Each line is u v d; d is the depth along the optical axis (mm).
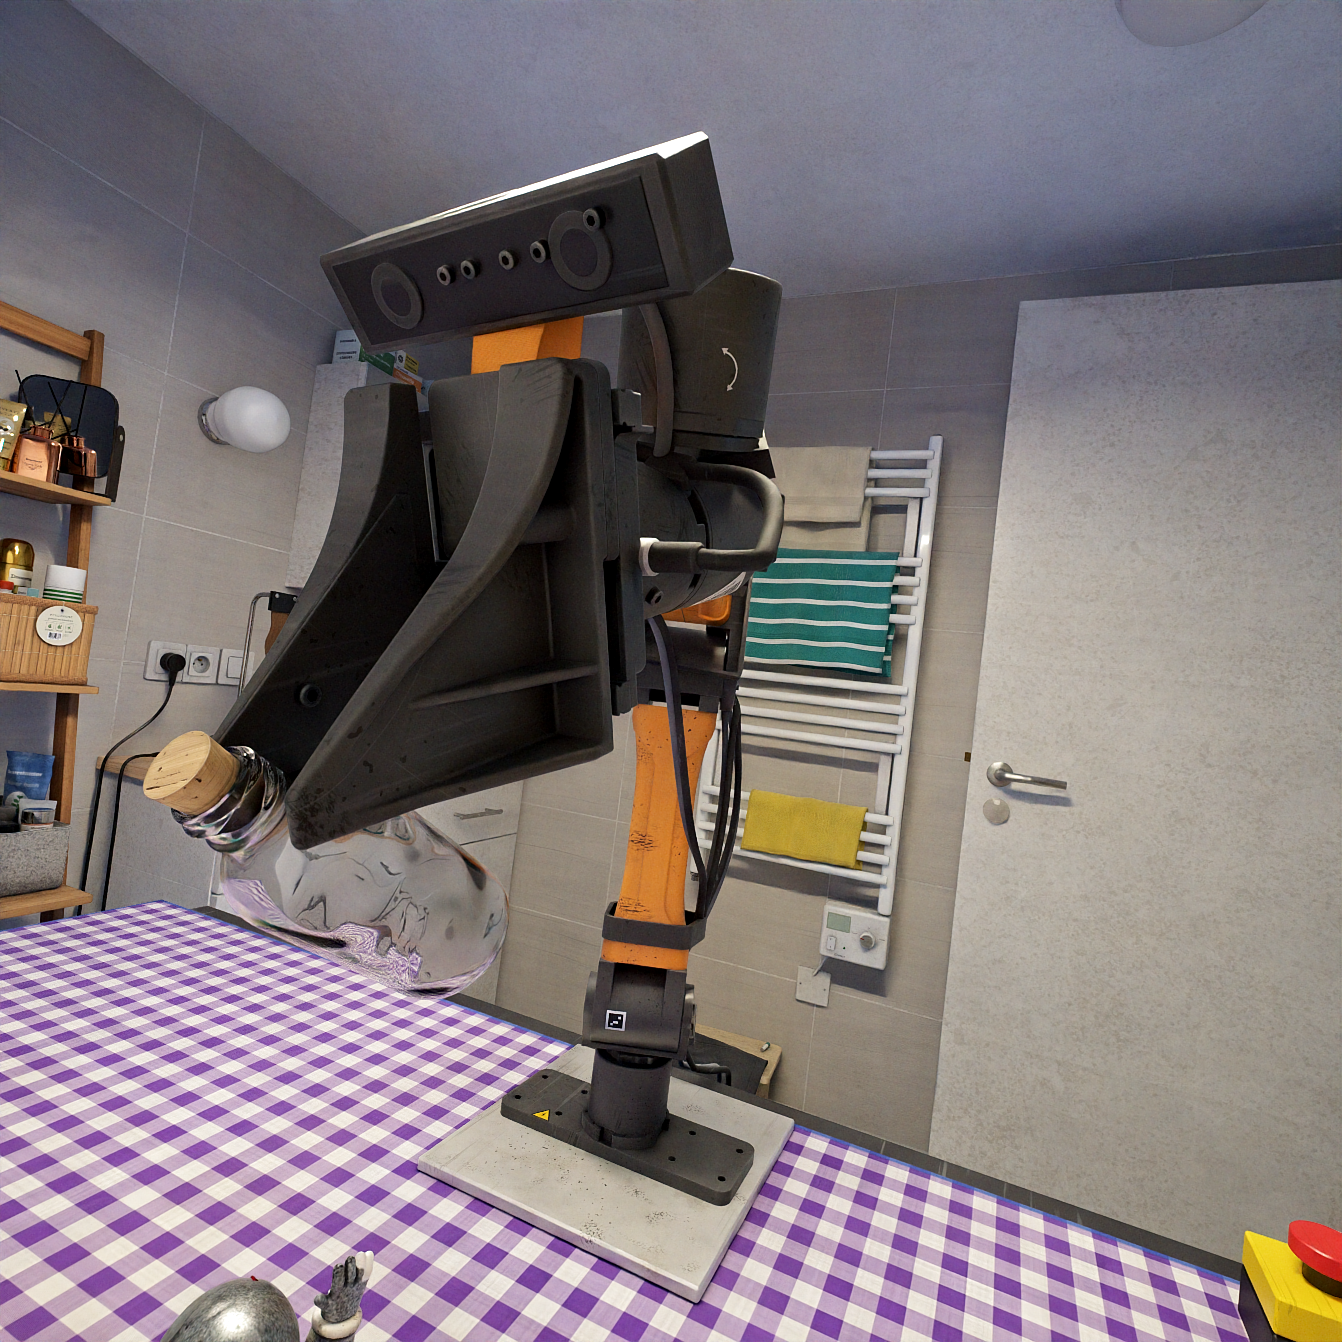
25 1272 422
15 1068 610
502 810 2056
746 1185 559
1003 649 1590
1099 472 1552
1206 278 1655
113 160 1437
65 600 1264
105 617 1502
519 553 192
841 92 1342
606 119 1474
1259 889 1401
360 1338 406
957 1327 464
